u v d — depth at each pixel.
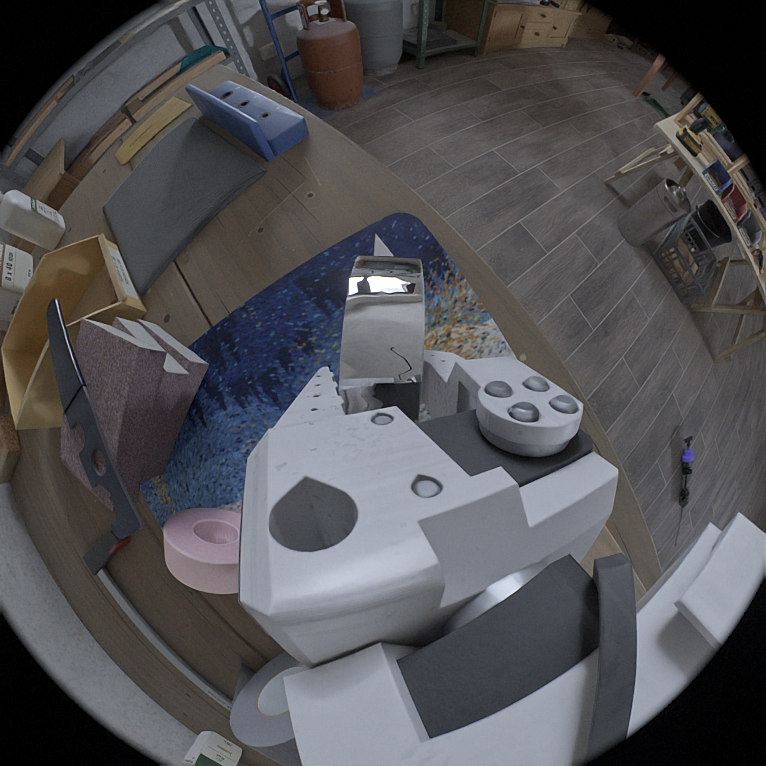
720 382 0.891
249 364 0.195
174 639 0.191
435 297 0.191
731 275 0.899
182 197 0.202
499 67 1.043
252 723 0.097
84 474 0.122
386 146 1.038
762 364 0.850
